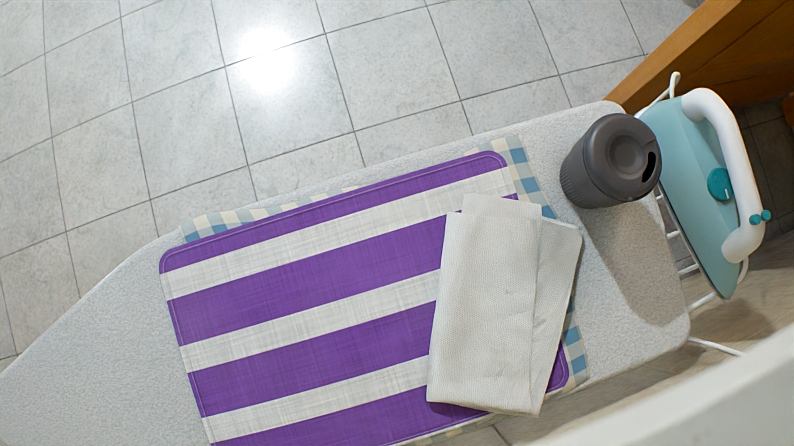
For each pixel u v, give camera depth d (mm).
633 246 687
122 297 671
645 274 684
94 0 1611
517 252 671
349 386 661
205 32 1601
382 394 661
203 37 1599
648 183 562
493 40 1610
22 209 1537
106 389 658
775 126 1605
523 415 651
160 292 672
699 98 608
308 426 655
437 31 1610
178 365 664
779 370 109
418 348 667
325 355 664
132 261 675
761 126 1603
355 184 689
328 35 1603
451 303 657
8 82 1580
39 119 1567
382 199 684
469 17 1616
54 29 1600
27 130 1563
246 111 1577
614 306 679
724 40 834
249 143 1567
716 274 675
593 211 691
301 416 656
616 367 672
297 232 679
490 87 1594
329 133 1573
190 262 673
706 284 1307
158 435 654
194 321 666
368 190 685
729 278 657
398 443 655
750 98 1469
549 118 703
